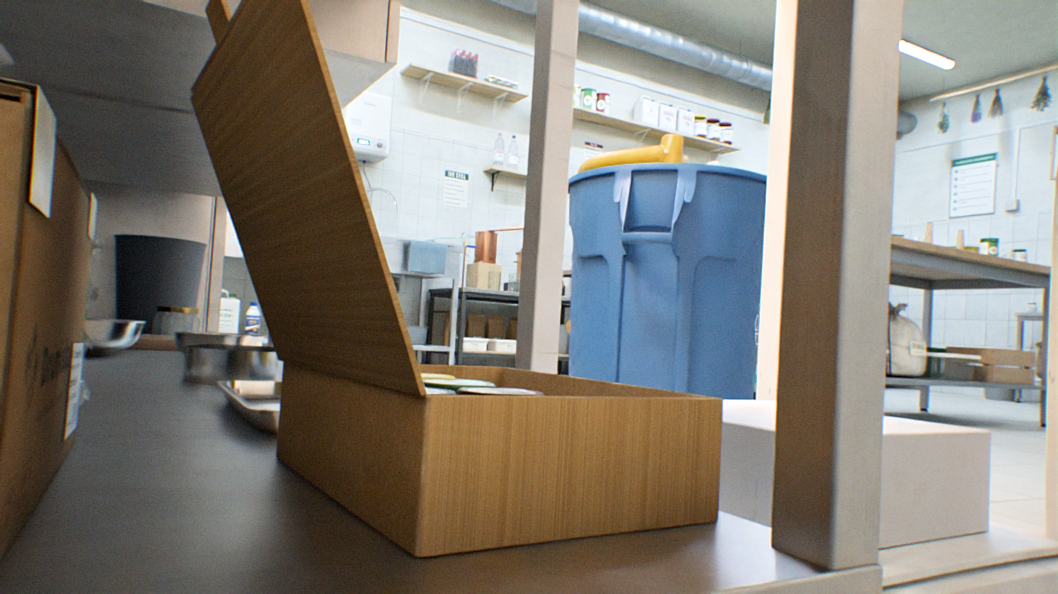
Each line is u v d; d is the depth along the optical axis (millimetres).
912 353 3488
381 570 289
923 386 4593
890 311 3605
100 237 2512
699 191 1867
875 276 345
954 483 704
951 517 701
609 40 6415
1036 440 3254
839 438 333
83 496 377
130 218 2557
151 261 2302
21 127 250
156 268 2308
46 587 255
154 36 1004
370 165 5308
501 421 327
